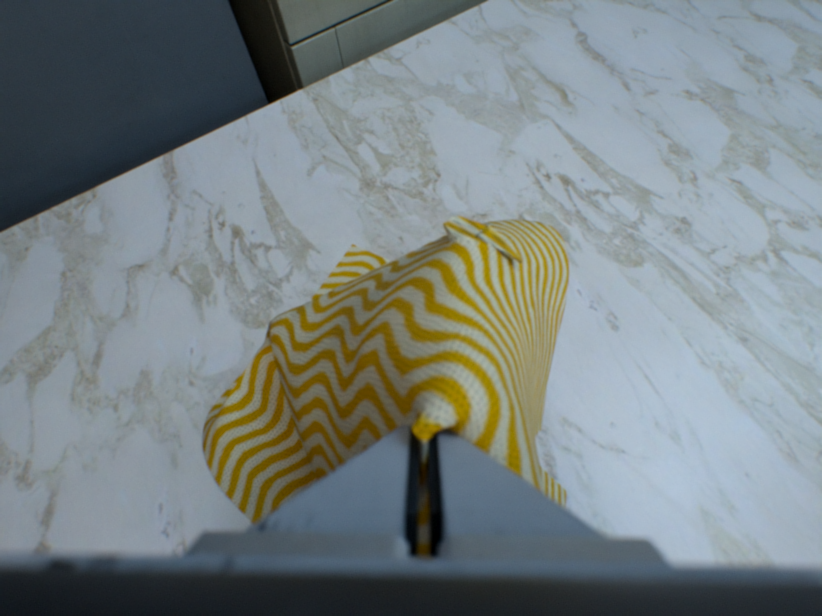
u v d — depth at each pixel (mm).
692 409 224
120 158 491
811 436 214
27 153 434
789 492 203
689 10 410
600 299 260
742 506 201
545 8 428
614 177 309
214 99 512
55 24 384
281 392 232
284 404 231
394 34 565
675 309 254
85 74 421
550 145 330
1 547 212
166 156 351
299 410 178
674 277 265
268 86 651
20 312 282
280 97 633
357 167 331
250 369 229
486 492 69
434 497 70
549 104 354
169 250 301
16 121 412
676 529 198
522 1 437
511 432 95
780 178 299
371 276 181
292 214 311
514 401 103
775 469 208
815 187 293
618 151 322
